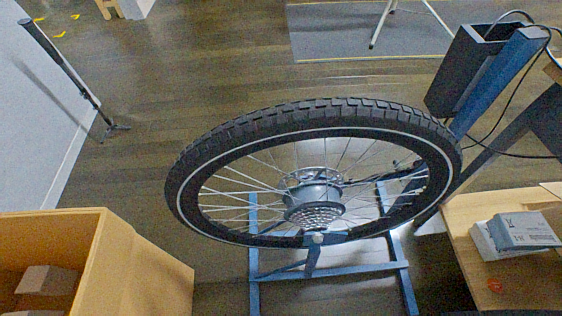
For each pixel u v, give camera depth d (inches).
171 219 45.70
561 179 45.52
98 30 88.52
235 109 60.17
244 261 41.06
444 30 75.90
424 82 62.60
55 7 103.60
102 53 79.03
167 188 19.25
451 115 23.17
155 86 66.98
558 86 18.18
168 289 30.54
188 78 67.83
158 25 86.43
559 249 27.27
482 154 26.01
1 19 41.02
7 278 36.91
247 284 39.00
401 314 35.14
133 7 86.74
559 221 28.21
